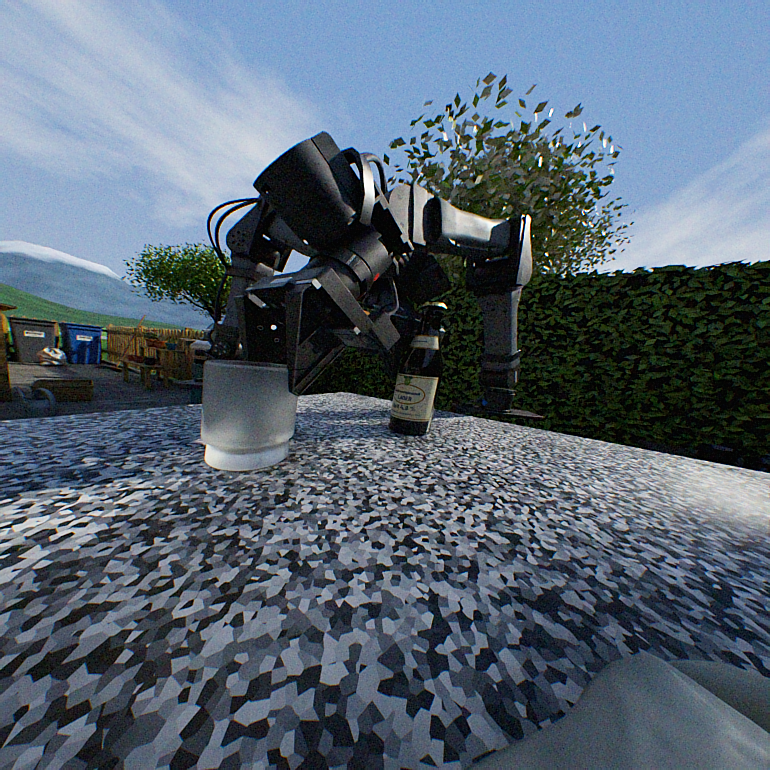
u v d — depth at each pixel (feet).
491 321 1.554
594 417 4.326
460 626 0.310
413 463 0.798
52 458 0.609
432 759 0.203
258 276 1.584
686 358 3.764
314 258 0.725
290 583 0.344
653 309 3.874
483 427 1.399
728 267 3.537
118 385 10.672
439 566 0.399
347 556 0.400
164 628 0.276
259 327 0.760
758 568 0.469
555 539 0.494
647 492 0.757
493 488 0.683
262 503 0.515
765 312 3.365
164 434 0.831
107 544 0.377
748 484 0.913
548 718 0.234
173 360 12.945
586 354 4.340
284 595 0.326
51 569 0.330
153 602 0.302
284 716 0.218
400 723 0.221
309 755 0.199
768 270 3.328
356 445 0.910
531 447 1.105
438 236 0.986
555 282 4.510
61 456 0.622
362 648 0.276
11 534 0.378
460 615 0.323
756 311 3.378
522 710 0.238
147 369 10.122
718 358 3.605
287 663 0.256
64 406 7.070
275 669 0.250
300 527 0.456
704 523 0.611
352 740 0.209
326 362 0.711
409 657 0.272
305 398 1.736
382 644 0.281
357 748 0.205
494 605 0.342
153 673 0.238
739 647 0.318
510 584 0.378
